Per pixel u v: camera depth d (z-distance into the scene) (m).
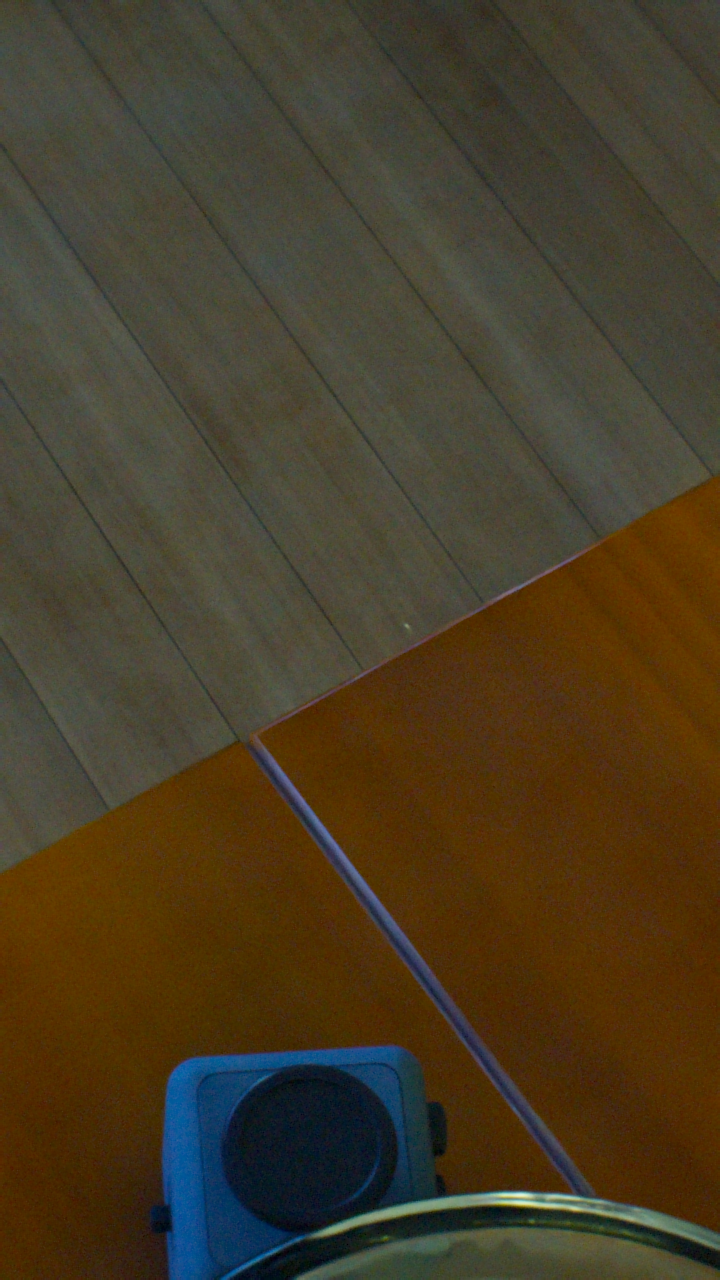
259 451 1.367
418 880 0.440
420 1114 0.388
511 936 0.437
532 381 1.398
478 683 0.458
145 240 1.421
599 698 0.458
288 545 1.343
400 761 0.450
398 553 1.345
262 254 1.423
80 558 1.331
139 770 1.280
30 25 1.482
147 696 1.298
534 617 0.464
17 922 0.432
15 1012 0.425
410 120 1.470
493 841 0.444
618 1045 0.430
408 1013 0.430
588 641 0.463
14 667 1.301
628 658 0.462
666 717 0.457
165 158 1.447
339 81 1.479
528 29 1.506
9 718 1.288
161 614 1.320
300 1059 0.390
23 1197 0.412
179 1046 0.424
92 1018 0.425
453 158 1.461
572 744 0.454
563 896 0.441
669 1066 0.429
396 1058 0.390
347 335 1.403
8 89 1.460
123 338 1.392
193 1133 0.383
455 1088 0.424
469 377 1.396
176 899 0.436
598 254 1.438
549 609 0.465
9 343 1.386
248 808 0.444
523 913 0.439
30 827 1.263
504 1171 0.419
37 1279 0.406
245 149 1.453
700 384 1.404
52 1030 0.424
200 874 0.438
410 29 1.500
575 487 1.370
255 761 0.448
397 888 0.439
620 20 1.513
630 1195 0.418
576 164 1.465
